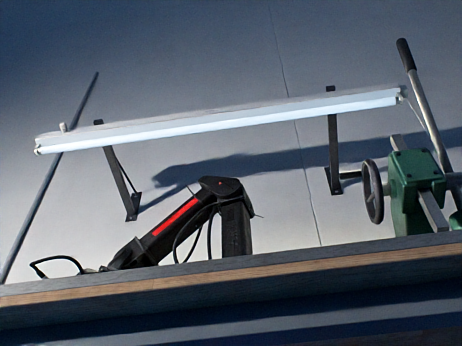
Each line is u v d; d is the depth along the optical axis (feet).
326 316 2.076
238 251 3.056
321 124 7.686
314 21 11.065
